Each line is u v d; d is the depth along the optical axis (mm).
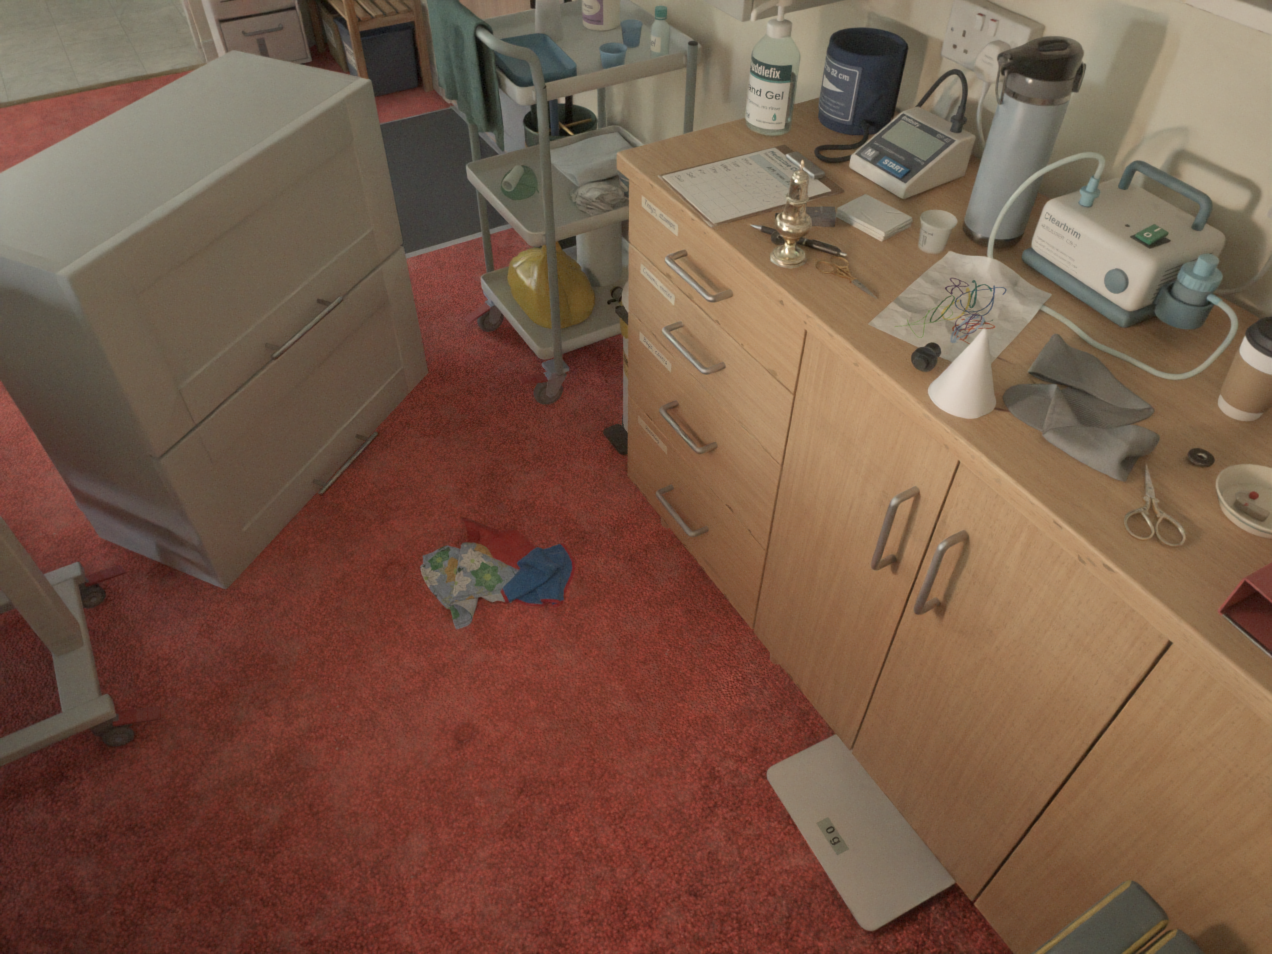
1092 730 992
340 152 1823
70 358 1506
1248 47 1058
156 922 1442
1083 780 1035
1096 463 940
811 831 1527
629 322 1649
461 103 1853
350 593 1889
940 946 1427
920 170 1313
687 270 1397
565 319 2237
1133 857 1009
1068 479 940
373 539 1989
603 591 1898
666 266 1451
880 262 1216
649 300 1547
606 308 2333
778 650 1605
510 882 1489
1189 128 1150
